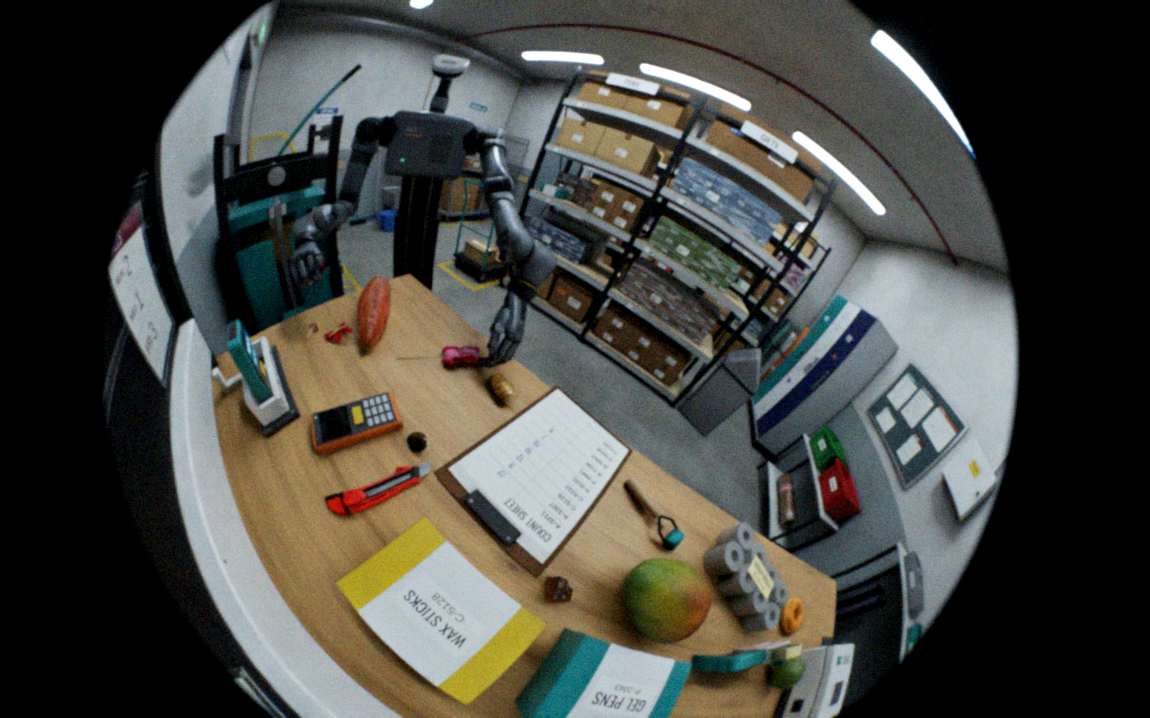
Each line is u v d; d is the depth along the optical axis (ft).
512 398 1.597
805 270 7.838
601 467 1.514
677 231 5.073
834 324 5.249
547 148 5.459
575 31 3.902
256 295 1.684
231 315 1.550
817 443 4.411
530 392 1.792
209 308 0.883
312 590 0.439
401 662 0.396
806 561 2.890
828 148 3.130
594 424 1.756
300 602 0.357
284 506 0.621
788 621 0.688
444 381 1.587
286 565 0.438
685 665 0.494
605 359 7.532
